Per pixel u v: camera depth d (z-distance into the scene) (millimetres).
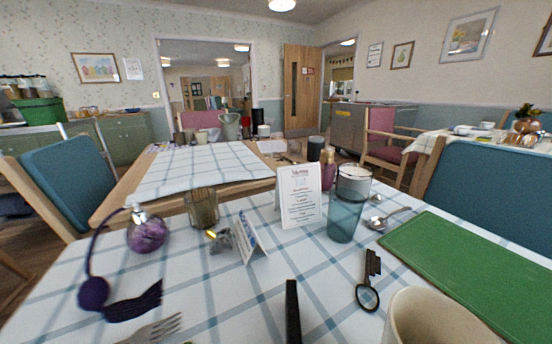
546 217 364
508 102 1594
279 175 375
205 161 809
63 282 274
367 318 225
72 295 255
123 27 2498
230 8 2869
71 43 2309
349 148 2725
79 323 221
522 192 394
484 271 268
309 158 781
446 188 535
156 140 3240
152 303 246
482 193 458
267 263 313
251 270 301
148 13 2568
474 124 1850
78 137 738
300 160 811
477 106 1793
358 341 202
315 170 396
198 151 959
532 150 859
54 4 2113
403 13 2252
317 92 4089
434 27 1993
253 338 210
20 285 935
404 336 159
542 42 1347
